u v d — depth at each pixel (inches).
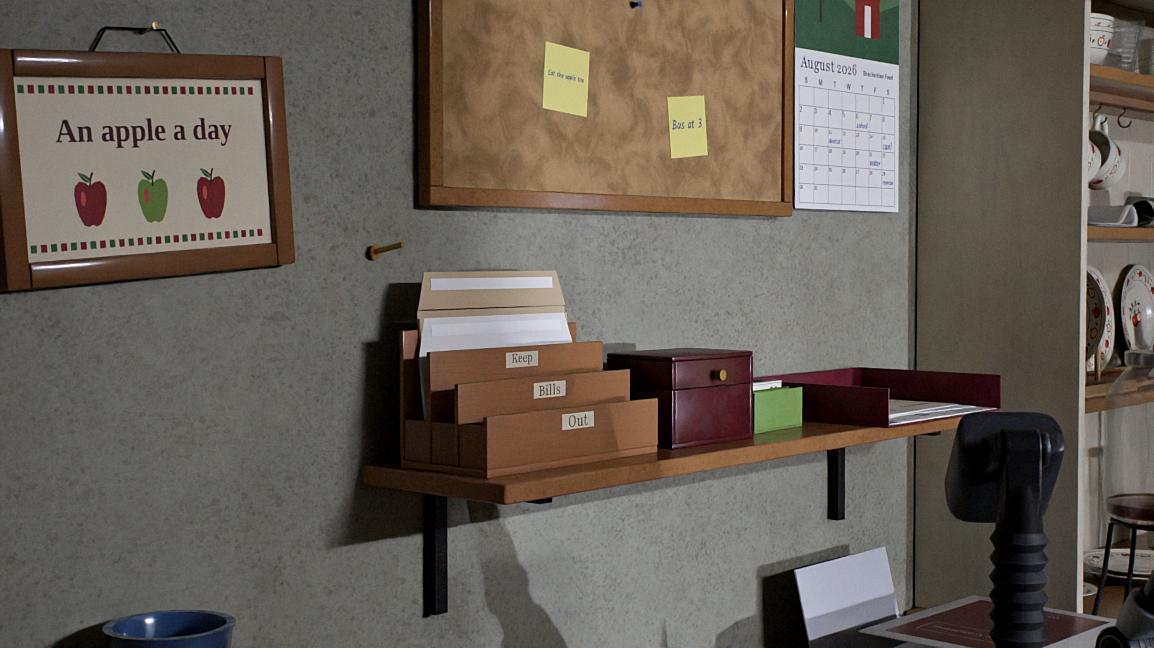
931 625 81.23
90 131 53.58
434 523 65.87
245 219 58.47
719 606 82.36
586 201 72.09
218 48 57.96
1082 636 79.05
